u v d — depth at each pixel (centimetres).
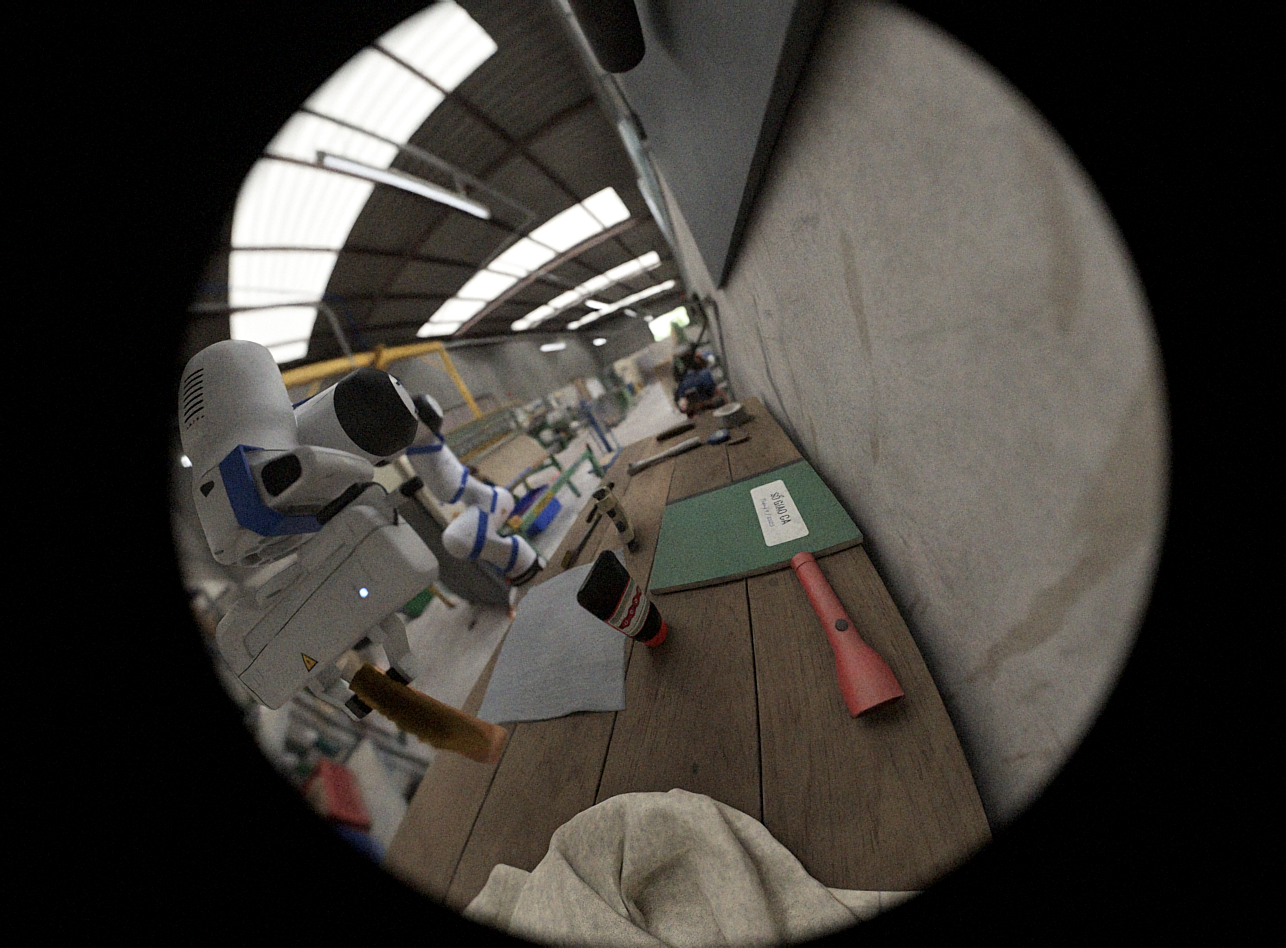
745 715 15.6
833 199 10.7
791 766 10.8
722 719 16.0
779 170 13.6
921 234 6.7
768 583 26.6
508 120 104.3
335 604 7.6
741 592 27.2
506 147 130.4
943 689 11.1
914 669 12.1
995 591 7.4
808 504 32.4
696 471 59.3
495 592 147.9
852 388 20.5
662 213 199.0
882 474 19.5
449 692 104.6
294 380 105.7
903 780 6.6
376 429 15.7
